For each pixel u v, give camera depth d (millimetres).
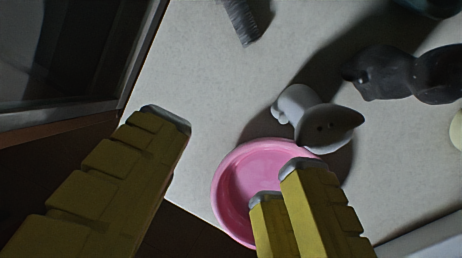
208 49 223
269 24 213
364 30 206
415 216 244
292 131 234
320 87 222
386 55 168
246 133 240
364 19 204
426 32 202
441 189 234
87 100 272
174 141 74
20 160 1166
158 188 61
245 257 1176
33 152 1147
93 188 53
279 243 99
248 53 220
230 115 237
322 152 136
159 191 61
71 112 248
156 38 225
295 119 182
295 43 214
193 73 230
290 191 90
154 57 230
